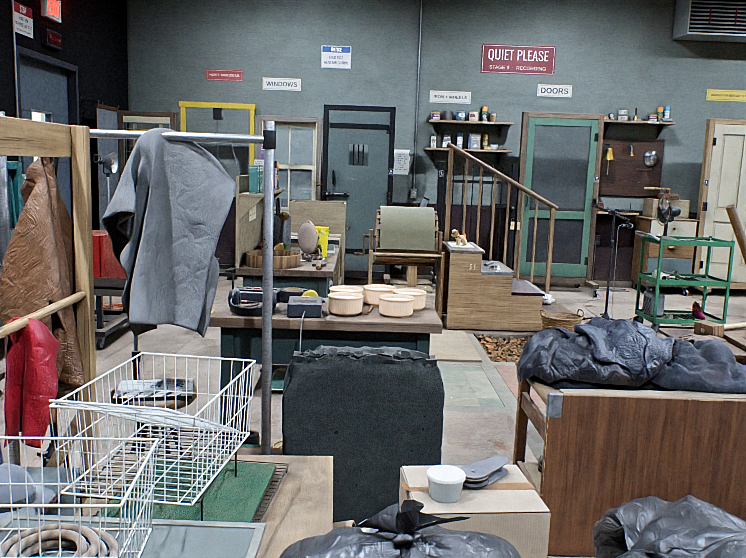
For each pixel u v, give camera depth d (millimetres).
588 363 2725
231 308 2743
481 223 8986
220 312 2759
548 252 7031
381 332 2749
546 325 6018
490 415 4220
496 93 8745
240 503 1849
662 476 2652
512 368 5235
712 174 8433
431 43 8641
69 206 7253
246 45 8612
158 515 1772
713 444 2636
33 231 2165
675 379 2748
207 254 2402
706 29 8311
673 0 8606
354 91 8715
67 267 2255
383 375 2543
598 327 2994
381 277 8565
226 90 8690
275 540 1745
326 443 2580
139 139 2329
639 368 2731
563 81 8735
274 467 2076
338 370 2539
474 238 9014
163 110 8716
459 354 5507
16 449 2511
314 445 2580
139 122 8238
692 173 8934
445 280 7074
